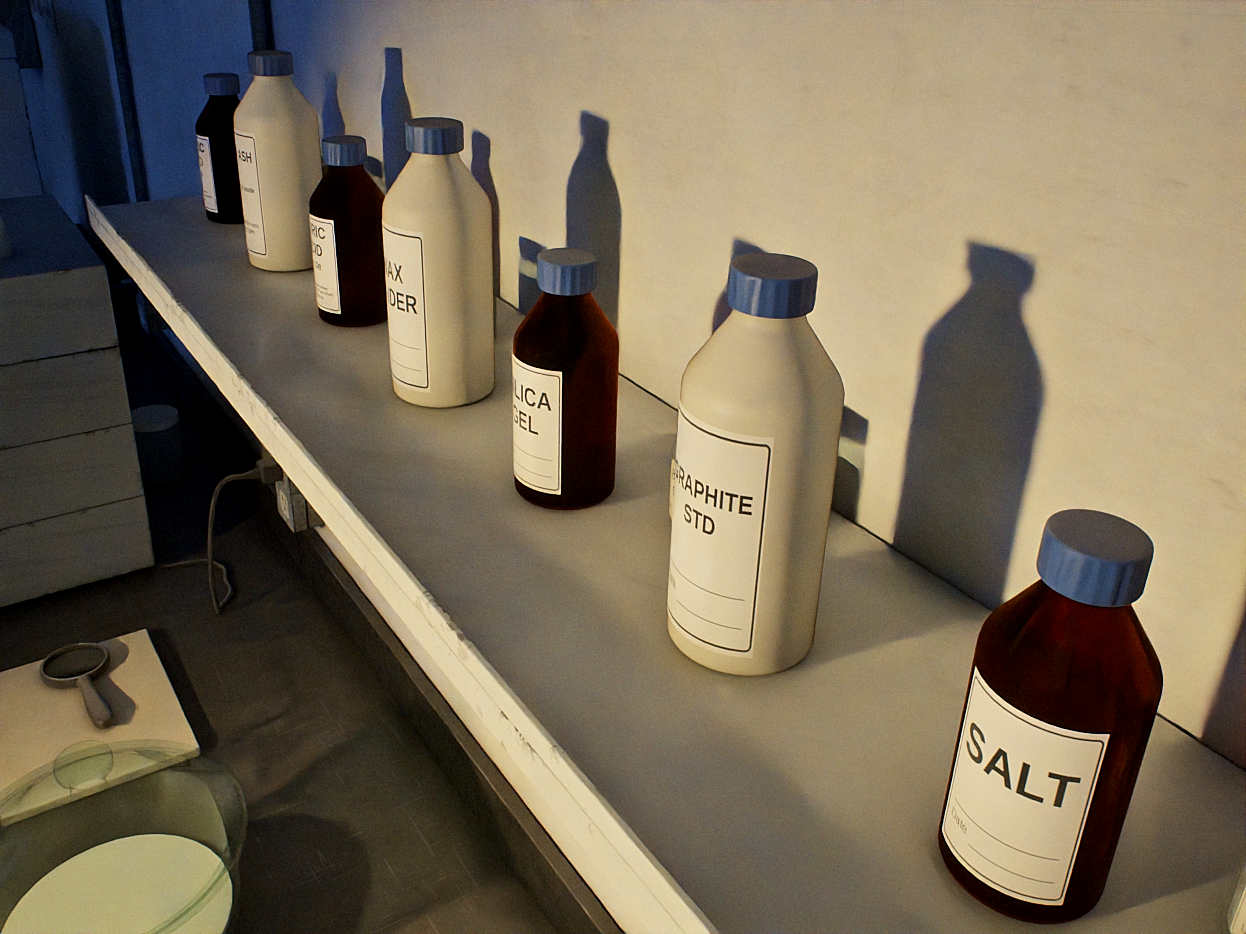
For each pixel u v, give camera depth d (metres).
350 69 1.153
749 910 0.395
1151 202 0.455
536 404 0.616
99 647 1.473
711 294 0.717
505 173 0.917
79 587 1.641
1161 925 0.397
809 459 0.469
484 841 1.236
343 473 0.674
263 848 1.215
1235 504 0.452
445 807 1.279
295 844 1.221
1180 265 0.450
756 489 0.469
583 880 1.093
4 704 1.384
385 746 1.365
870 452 0.624
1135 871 0.419
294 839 1.228
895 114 0.558
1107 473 0.499
